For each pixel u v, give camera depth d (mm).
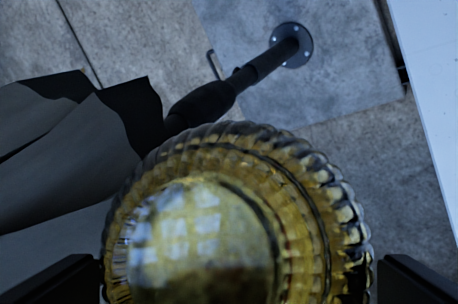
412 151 1334
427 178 1352
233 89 835
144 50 1635
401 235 1490
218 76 1467
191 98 739
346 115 1379
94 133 402
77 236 342
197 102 732
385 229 1508
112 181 415
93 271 103
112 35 1673
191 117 711
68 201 372
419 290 81
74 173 375
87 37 1738
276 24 1262
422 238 1458
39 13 1800
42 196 346
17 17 1872
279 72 1329
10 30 1932
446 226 1397
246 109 1448
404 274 90
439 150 237
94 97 434
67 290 88
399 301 91
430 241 1449
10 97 458
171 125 679
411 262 96
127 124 444
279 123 1414
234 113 1577
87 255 104
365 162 1425
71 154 374
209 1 1327
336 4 1159
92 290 103
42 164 354
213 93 772
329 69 1251
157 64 1637
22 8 1833
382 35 1143
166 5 1499
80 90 524
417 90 227
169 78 1641
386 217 1484
